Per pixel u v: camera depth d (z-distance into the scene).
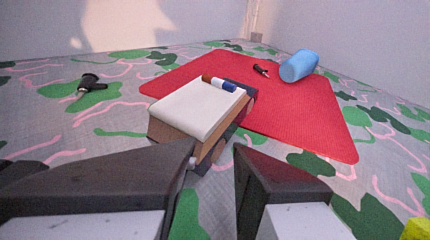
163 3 0.321
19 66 0.208
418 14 0.283
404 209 0.135
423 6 0.275
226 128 0.134
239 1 0.475
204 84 0.142
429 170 0.179
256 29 0.562
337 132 0.203
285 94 0.264
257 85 0.274
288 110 0.225
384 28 0.323
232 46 0.464
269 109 0.219
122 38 0.299
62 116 0.154
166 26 0.349
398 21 0.304
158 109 0.108
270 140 0.175
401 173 0.168
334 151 0.173
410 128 0.249
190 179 0.125
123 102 0.185
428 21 0.278
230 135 0.154
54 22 0.227
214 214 0.108
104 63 0.253
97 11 0.254
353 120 0.240
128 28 0.298
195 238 0.096
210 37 0.461
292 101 0.249
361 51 0.369
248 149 0.078
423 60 0.304
